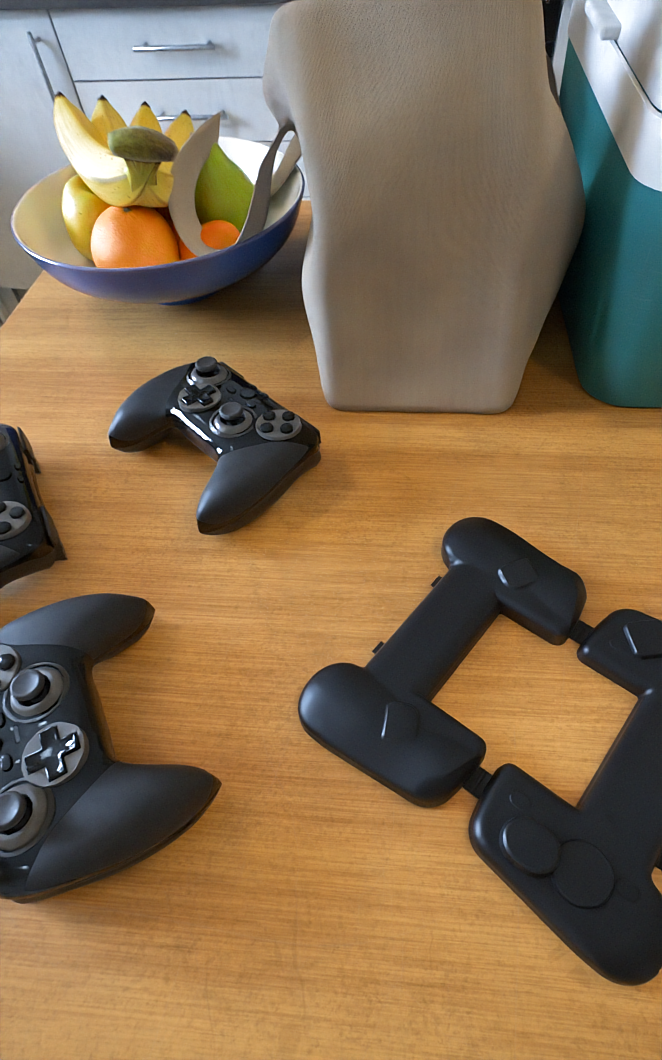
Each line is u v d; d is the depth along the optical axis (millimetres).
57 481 473
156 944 286
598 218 453
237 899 295
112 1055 262
